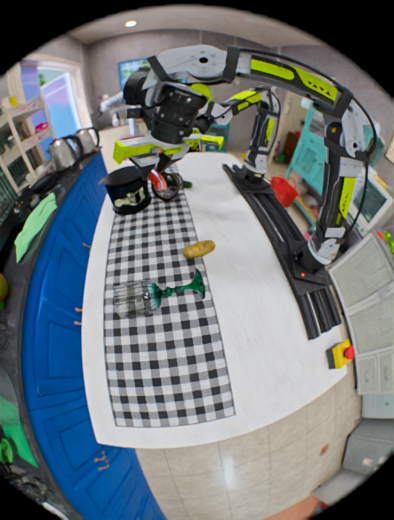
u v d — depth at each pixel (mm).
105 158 2109
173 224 522
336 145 108
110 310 382
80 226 761
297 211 1824
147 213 551
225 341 352
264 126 351
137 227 517
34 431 140
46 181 544
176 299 400
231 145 2662
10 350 226
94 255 465
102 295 402
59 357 428
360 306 831
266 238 504
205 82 108
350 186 143
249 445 649
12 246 408
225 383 303
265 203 558
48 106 719
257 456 576
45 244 460
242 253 470
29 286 359
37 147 584
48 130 490
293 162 1451
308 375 292
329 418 617
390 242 542
